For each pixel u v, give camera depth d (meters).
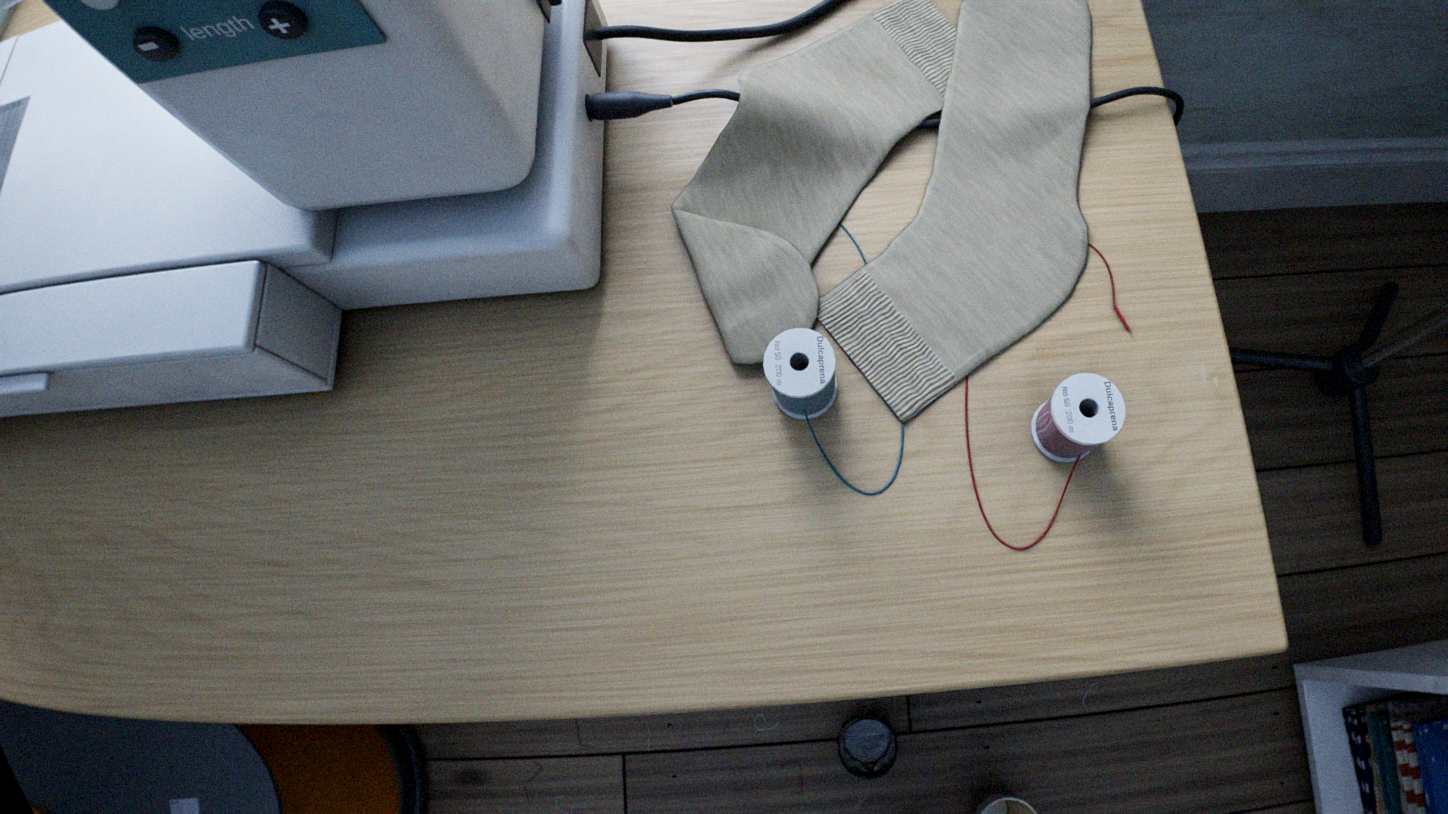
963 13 0.443
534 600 0.350
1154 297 0.395
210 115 0.247
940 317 0.388
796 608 0.350
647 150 0.419
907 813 0.981
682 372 0.382
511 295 0.394
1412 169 1.137
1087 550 0.357
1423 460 1.116
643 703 0.338
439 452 0.370
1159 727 1.011
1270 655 1.037
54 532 0.355
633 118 0.425
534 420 0.375
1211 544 0.358
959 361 0.381
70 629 0.341
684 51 0.438
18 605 0.343
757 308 0.383
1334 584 1.064
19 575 0.348
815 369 0.338
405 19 0.227
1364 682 0.833
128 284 0.313
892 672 0.342
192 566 0.352
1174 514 0.362
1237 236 1.223
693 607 0.350
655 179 0.414
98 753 0.711
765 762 0.999
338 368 0.383
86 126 0.338
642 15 0.446
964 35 0.437
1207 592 0.352
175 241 0.318
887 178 0.414
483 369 0.383
